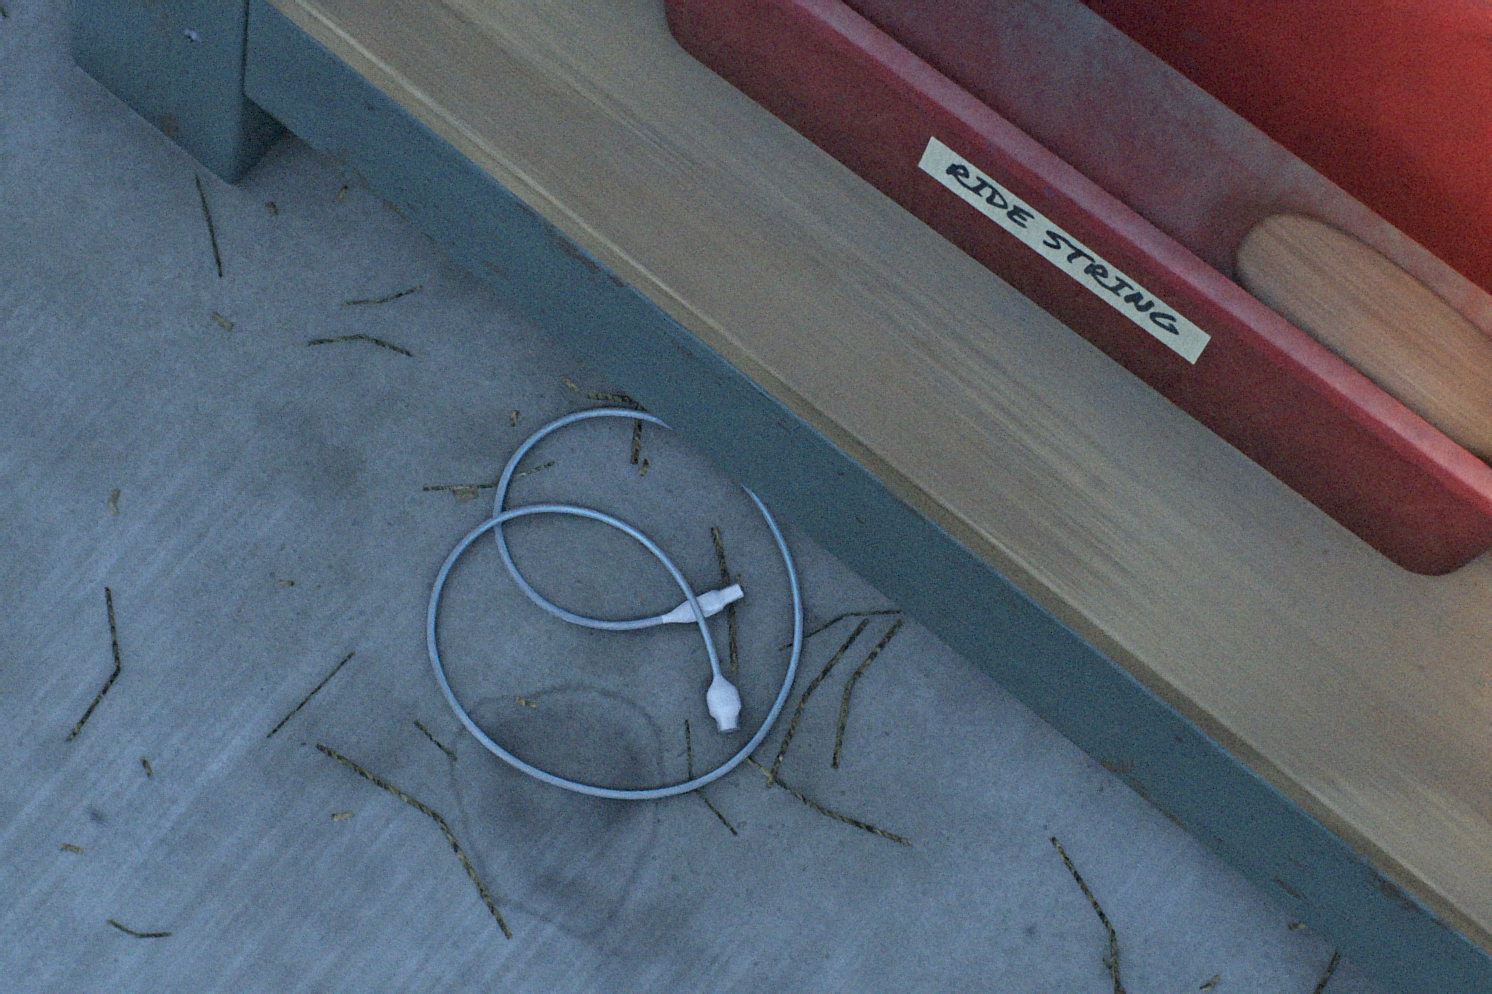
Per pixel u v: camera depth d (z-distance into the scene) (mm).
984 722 1735
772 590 1742
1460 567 1555
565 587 1730
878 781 1720
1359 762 1536
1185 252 1458
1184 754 1576
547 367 1763
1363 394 1449
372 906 1672
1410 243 1608
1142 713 1573
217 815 1676
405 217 1672
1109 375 1576
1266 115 1605
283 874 1672
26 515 1709
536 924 1679
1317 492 1553
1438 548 1525
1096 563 1549
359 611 1714
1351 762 1536
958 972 1696
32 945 1648
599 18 1599
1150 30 1609
